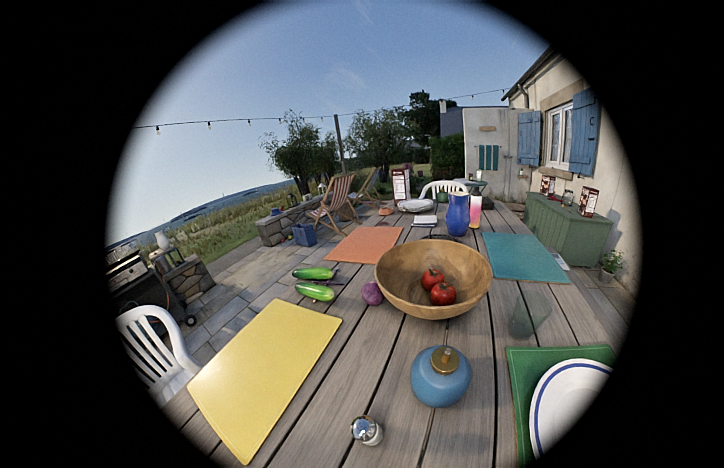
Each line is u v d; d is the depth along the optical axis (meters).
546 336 0.262
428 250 0.523
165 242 1.111
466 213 0.683
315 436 0.188
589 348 0.193
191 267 1.665
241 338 0.369
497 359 0.260
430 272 0.458
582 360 0.171
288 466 0.141
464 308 0.285
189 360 0.392
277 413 0.214
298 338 0.371
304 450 0.166
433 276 0.443
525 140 2.614
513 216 0.879
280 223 3.084
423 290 0.470
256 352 0.333
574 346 0.212
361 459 0.157
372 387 0.263
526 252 0.537
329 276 0.562
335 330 0.388
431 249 0.520
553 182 1.664
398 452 0.162
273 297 1.659
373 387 0.263
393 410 0.222
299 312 0.452
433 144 6.351
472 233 0.754
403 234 0.844
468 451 0.143
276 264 2.319
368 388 0.262
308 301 0.499
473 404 0.203
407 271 0.508
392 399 0.239
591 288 0.986
